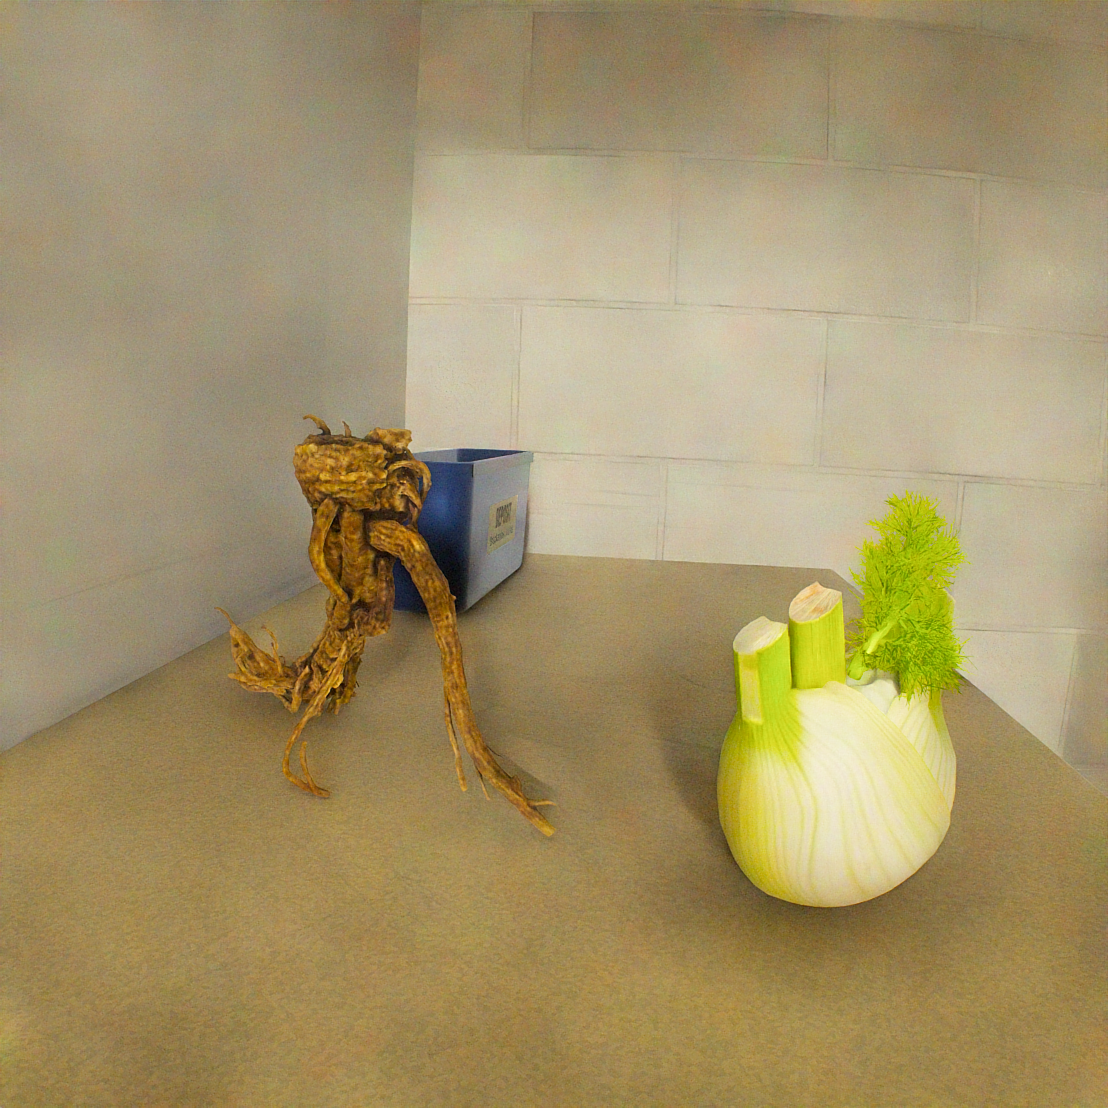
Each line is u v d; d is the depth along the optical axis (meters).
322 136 0.793
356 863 0.322
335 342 0.883
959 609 1.145
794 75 1.058
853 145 1.065
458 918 0.289
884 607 0.284
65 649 0.463
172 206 0.542
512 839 0.349
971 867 0.327
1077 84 1.019
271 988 0.243
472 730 0.360
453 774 0.412
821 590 0.285
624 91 1.083
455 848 0.339
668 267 1.114
